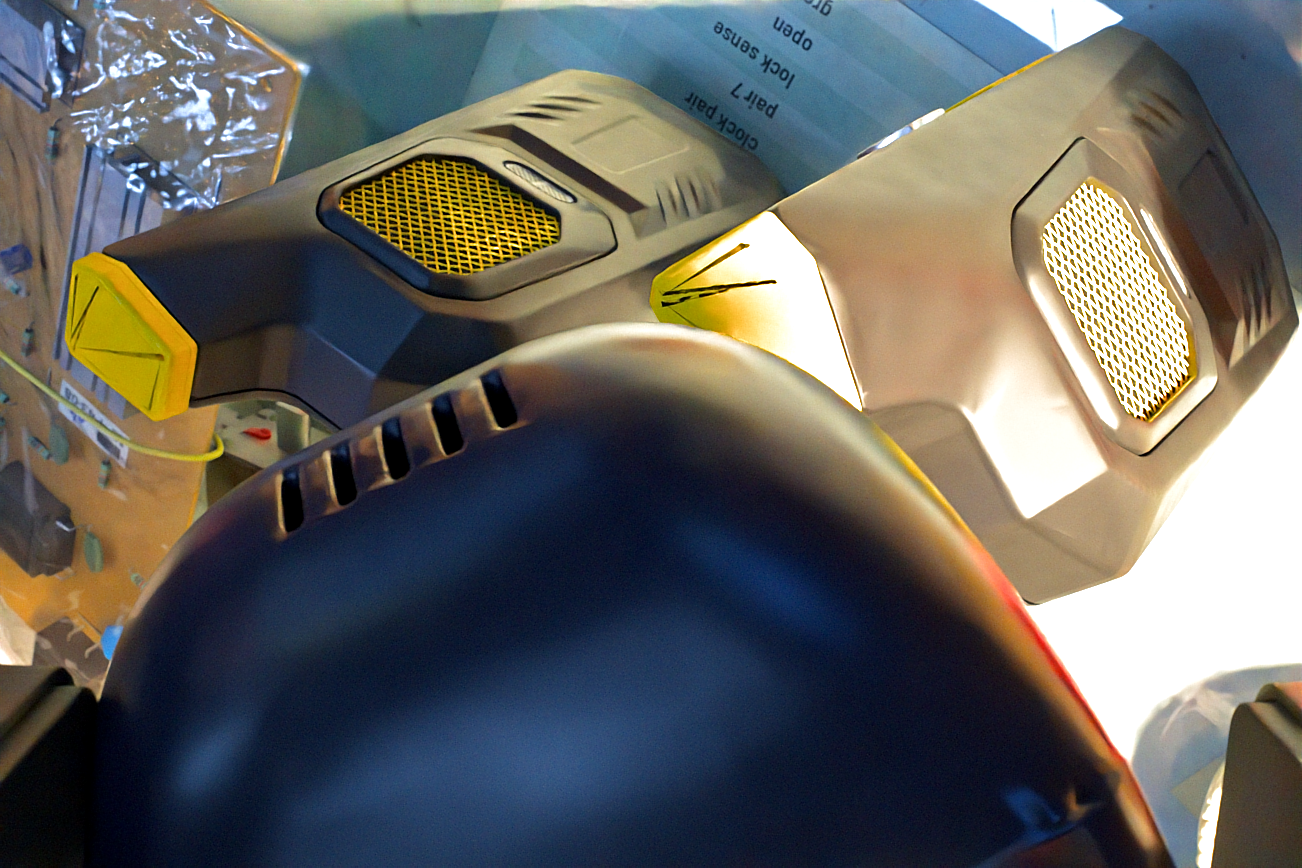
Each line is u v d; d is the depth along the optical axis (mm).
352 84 438
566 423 96
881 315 190
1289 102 302
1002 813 80
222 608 93
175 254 260
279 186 287
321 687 87
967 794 80
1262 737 96
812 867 80
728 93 373
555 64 397
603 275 287
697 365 99
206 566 97
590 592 87
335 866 82
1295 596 341
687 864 80
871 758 81
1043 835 80
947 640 84
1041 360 202
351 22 429
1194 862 383
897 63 346
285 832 84
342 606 90
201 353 256
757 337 186
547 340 107
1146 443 210
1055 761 82
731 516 88
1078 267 216
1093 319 214
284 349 265
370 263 265
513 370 103
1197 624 358
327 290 264
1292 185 308
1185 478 224
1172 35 310
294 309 262
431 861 82
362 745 85
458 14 408
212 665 91
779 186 349
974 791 80
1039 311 203
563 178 312
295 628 90
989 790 81
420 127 320
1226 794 102
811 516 88
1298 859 90
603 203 309
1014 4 326
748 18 362
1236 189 278
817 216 188
